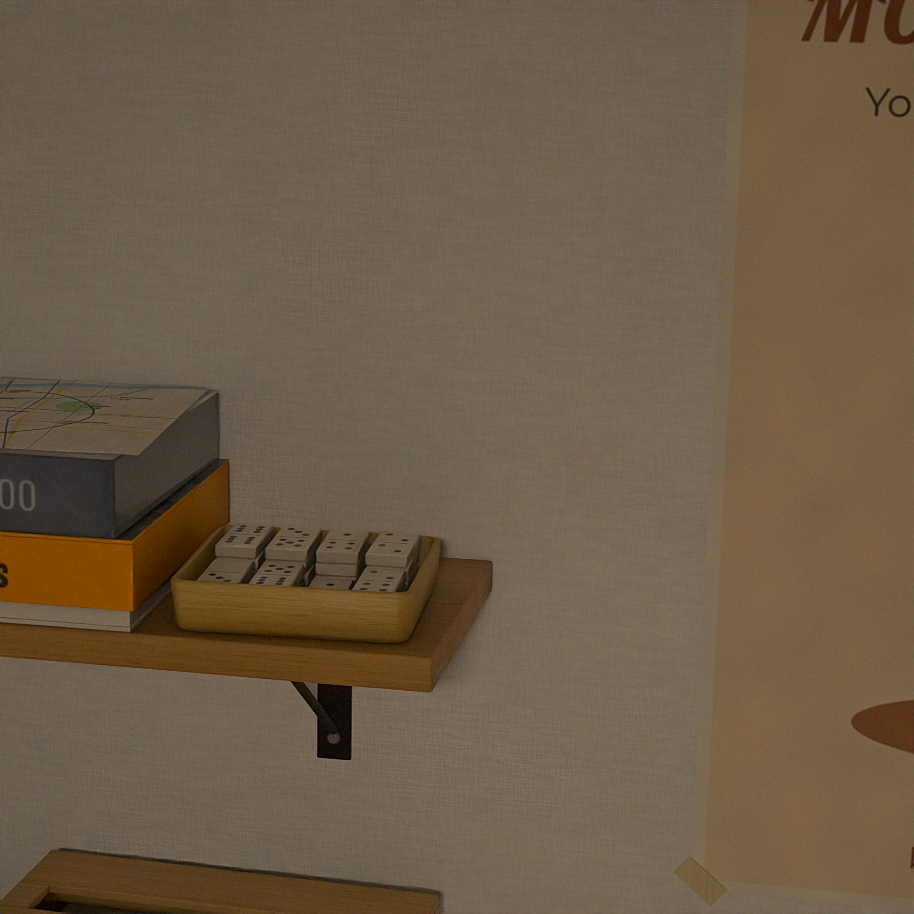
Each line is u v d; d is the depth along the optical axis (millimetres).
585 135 1284
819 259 1273
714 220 1281
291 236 1331
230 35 1310
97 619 1203
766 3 1246
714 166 1274
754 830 1362
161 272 1352
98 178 1346
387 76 1298
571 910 1399
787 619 1327
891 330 1275
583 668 1360
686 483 1320
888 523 1302
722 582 1329
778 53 1251
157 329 1361
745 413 1303
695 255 1288
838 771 1343
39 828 1458
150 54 1322
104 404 1304
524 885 1401
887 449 1292
